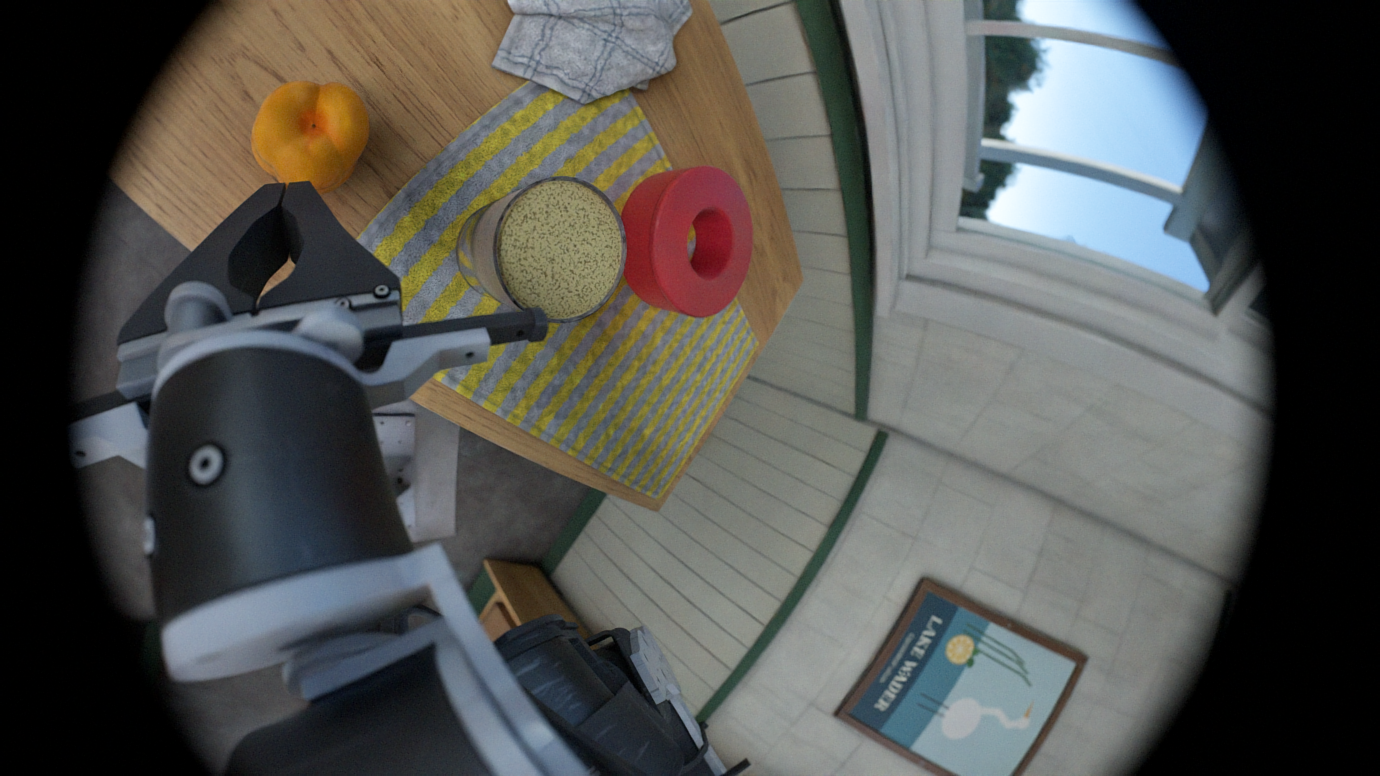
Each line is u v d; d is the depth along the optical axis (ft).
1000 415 1.963
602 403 1.148
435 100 0.483
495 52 0.510
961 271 1.438
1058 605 1.619
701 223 1.106
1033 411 1.666
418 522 1.670
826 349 2.868
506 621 3.304
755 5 0.838
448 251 0.641
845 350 2.690
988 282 1.355
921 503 2.845
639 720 0.275
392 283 0.250
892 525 2.894
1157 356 0.712
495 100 0.571
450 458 1.739
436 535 1.782
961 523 2.537
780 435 3.974
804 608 2.890
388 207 0.511
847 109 1.043
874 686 2.143
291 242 0.240
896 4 0.614
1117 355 0.886
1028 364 1.455
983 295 1.423
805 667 2.560
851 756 1.855
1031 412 1.688
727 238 1.078
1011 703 1.398
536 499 4.200
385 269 0.253
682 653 3.121
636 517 4.307
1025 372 1.513
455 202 0.609
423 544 3.131
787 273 1.812
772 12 0.837
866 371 2.679
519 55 0.531
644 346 1.197
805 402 4.028
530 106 0.623
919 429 2.972
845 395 3.358
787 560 3.203
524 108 0.616
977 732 1.417
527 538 4.282
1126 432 1.073
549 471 4.219
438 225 0.603
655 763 0.226
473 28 0.447
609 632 0.473
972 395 2.049
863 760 1.783
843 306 2.246
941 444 2.898
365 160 0.442
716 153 1.119
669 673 0.620
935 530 2.646
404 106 0.446
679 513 4.064
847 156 1.245
